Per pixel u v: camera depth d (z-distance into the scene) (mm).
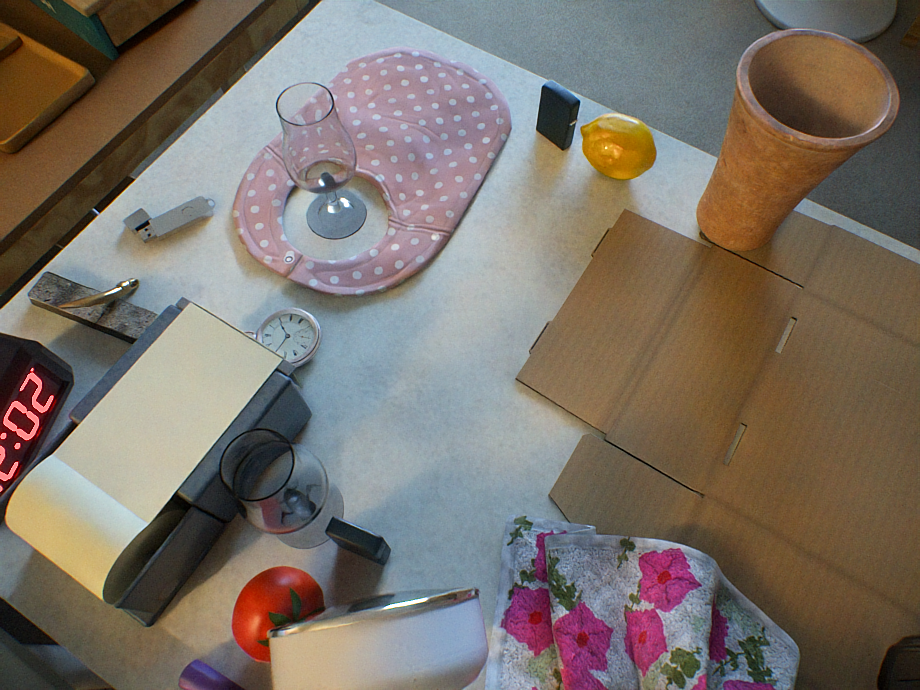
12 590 462
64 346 539
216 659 446
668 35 1729
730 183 516
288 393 456
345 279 564
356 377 530
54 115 631
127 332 533
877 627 455
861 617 457
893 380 530
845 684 440
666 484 494
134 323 536
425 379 530
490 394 525
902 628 455
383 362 536
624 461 501
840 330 548
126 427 433
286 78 661
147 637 451
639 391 524
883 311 556
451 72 662
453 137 628
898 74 1680
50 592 462
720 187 531
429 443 508
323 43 681
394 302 558
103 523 404
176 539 419
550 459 504
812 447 507
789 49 479
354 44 681
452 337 545
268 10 719
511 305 558
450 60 671
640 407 519
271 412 447
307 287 557
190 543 439
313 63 670
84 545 400
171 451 427
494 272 571
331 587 465
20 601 459
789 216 595
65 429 442
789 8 1735
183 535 424
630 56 1697
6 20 690
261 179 605
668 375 530
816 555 474
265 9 715
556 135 617
